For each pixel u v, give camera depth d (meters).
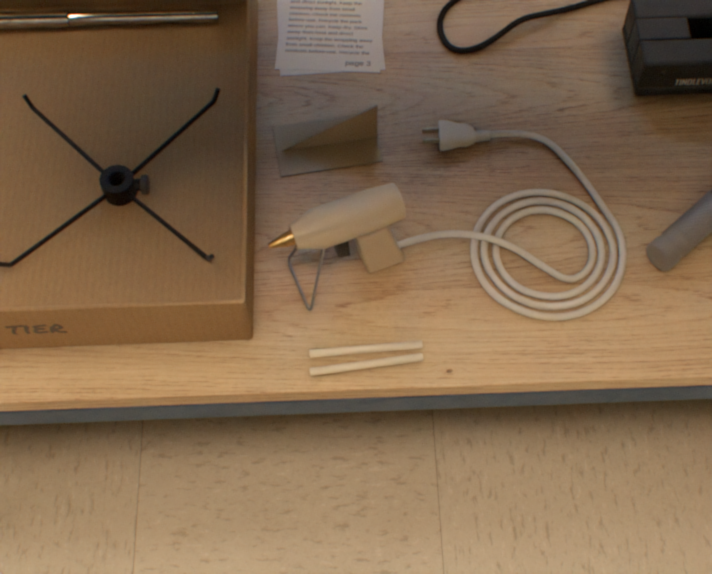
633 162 1.070
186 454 1.140
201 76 1.120
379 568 1.081
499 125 1.093
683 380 0.964
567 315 0.982
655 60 1.068
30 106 1.073
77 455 1.140
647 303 0.995
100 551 1.091
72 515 1.109
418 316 0.990
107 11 1.144
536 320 0.987
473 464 1.133
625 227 1.034
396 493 1.118
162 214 1.039
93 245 1.023
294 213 1.044
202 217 1.037
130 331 0.955
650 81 1.088
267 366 0.967
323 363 0.968
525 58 1.134
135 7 1.166
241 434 1.150
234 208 1.042
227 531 1.100
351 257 1.020
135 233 1.029
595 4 1.170
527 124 1.093
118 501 1.116
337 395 0.964
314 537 1.097
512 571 1.079
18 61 1.131
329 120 1.095
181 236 1.004
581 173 1.056
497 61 1.133
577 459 1.135
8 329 0.943
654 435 1.147
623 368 0.964
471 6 1.169
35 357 0.972
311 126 1.091
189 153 1.073
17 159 1.071
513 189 1.056
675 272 1.011
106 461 1.136
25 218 1.038
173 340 0.973
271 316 0.991
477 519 1.105
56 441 1.147
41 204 1.045
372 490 1.120
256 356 0.971
